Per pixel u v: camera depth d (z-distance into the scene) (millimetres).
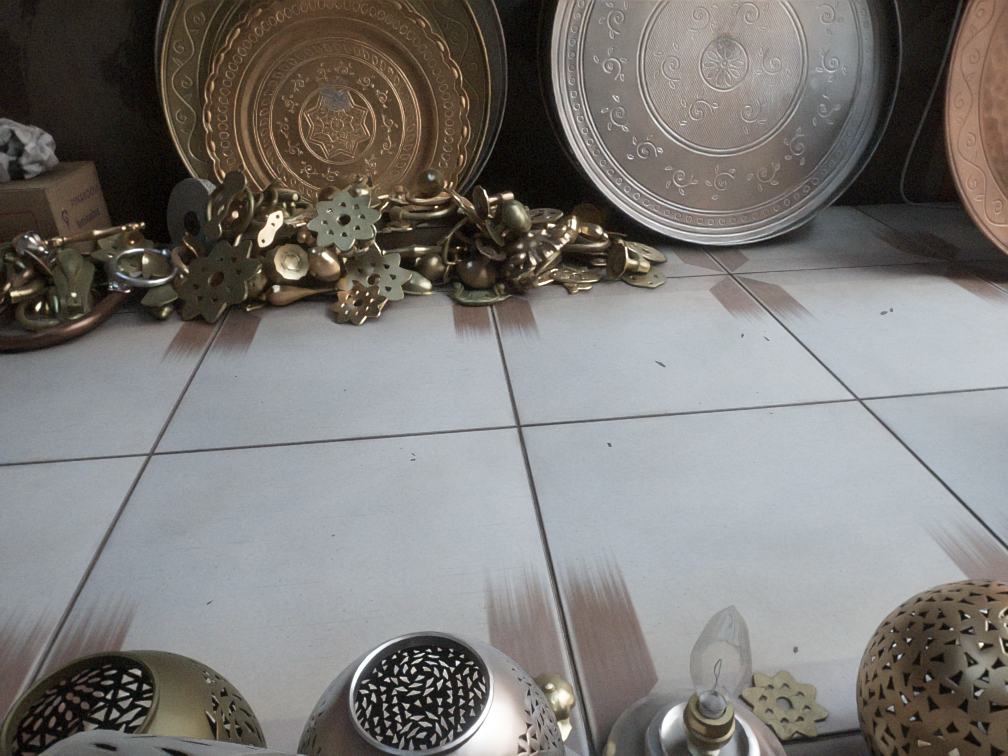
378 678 424
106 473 739
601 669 518
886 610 556
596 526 652
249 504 691
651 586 587
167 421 826
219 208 1104
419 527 657
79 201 1229
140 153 1303
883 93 1260
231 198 1100
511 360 932
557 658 528
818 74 1243
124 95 1251
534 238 1111
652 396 846
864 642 531
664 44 1210
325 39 1201
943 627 457
